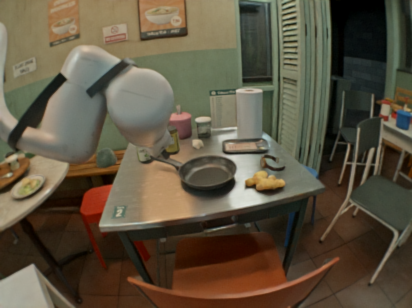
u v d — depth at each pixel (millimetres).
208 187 647
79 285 975
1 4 913
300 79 1481
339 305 798
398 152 2214
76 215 1605
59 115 177
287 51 1589
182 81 1645
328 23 1354
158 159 792
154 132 231
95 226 1498
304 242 1277
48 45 1263
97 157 1484
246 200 620
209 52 1593
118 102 199
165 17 1404
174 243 1368
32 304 279
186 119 1050
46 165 891
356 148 934
